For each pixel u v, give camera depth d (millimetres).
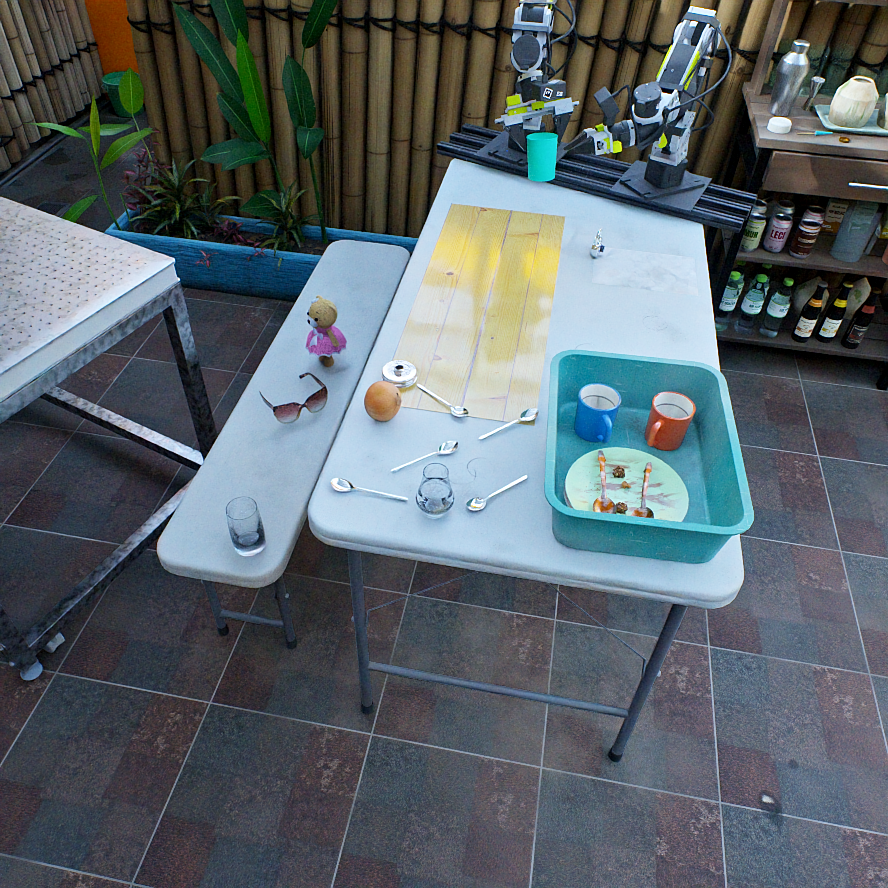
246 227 3091
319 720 1809
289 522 1671
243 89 2597
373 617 2014
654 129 1805
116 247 1802
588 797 1698
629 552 1241
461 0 2557
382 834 1632
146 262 1758
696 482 1372
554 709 1844
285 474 1773
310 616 2011
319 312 1929
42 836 1610
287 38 2760
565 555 1251
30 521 2213
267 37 2767
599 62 2611
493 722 1817
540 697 1635
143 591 2052
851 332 2643
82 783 1690
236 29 2566
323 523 1286
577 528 1206
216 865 1580
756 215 2460
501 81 2710
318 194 2910
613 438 1448
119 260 1761
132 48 4230
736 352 2886
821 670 1939
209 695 1846
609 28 2531
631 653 1959
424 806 1675
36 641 1814
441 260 1893
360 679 1718
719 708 1858
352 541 1280
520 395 1534
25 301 1635
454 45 2656
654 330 1708
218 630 1944
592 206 2120
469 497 1336
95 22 4169
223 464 1790
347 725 1802
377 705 1839
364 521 1291
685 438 1453
